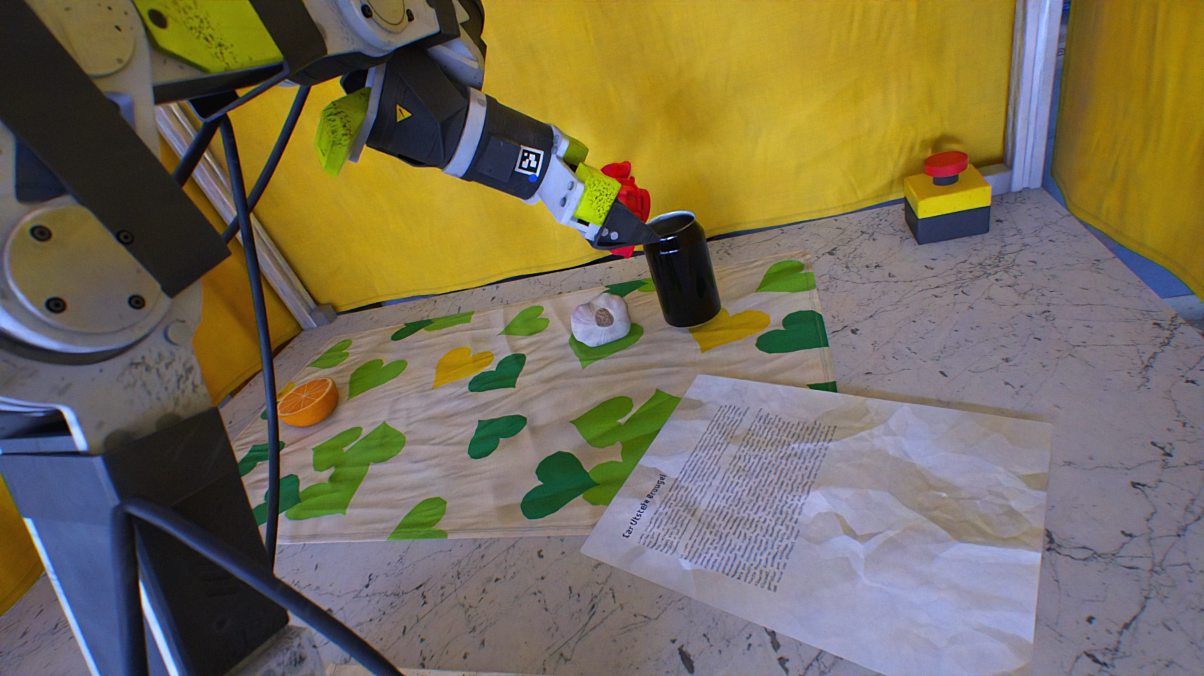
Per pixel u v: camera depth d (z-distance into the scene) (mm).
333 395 714
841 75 652
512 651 391
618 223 391
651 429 525
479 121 357
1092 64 525
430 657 407
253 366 919
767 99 684
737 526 414
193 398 198
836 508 401
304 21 246
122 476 168
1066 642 298
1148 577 310
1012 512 361
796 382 516
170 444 183
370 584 480
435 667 400
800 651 335
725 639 354
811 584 364
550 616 404
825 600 353
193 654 188
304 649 219
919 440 426
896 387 476
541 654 383
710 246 785
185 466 187
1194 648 280
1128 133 488
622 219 390
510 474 536
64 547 192
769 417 491
